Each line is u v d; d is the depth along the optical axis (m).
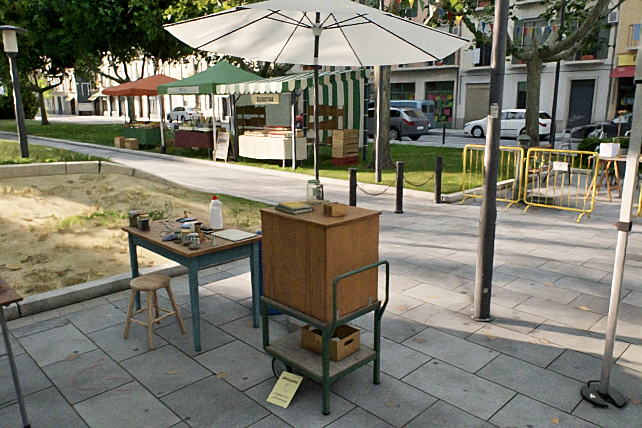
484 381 3.180
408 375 3.257
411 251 5.945
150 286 3.617
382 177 10.953
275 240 2.954
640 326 3.934
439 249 6.018
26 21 25.057
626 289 4.704
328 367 2.794
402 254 5.832
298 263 2.833
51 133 28.252
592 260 5.562
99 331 3.918
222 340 3.755
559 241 6.320
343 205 2.810
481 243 3.947
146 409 2.916
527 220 7.440
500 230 6.876
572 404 2.933
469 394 3.041
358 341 3.107
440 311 4.244
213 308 4.342
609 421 2.775
